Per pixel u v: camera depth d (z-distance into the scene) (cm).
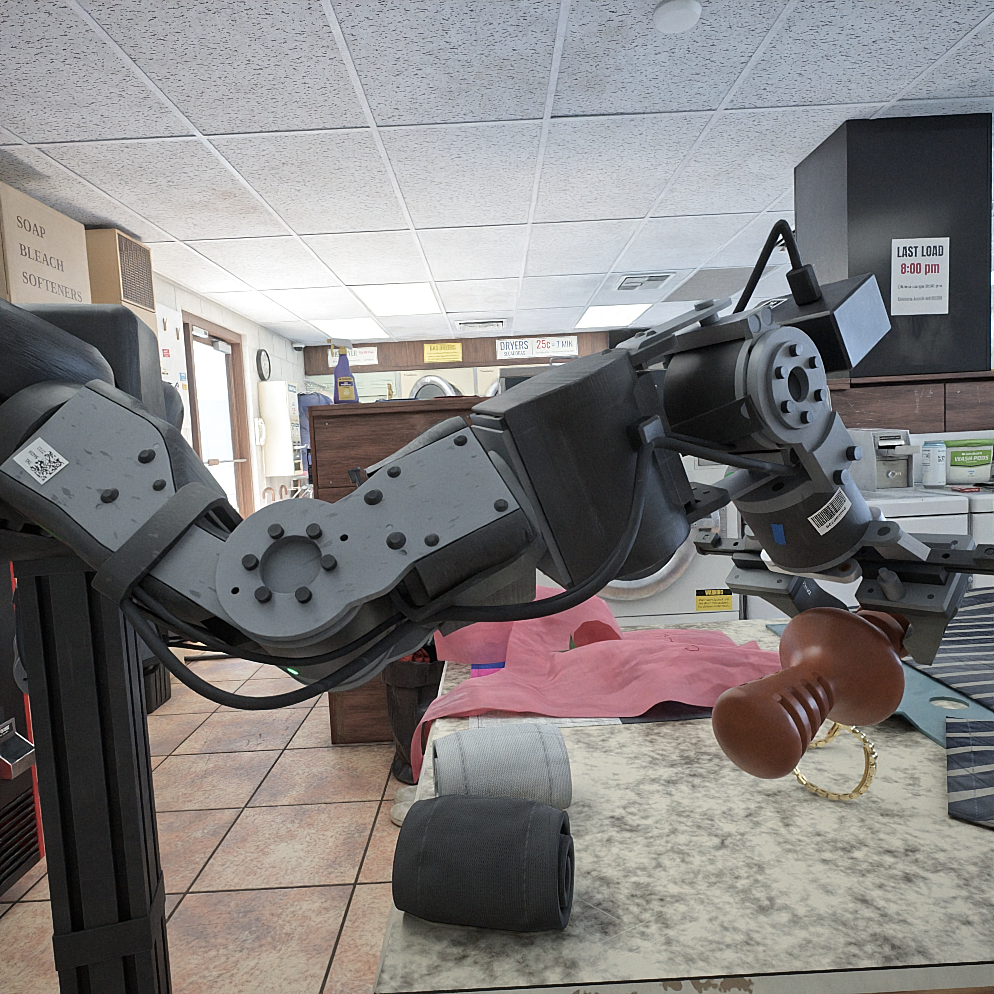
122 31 189.8
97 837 51.0
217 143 260.8
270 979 156.7
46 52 197.7
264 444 613.3
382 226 368.0
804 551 36.3
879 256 271.3
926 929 36.5
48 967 164.0
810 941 36.1
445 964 35.8
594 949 36.3
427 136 263.7
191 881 194.6
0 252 251.3
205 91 222.9
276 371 666.3
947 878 40.5
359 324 652.7
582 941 36.9
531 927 36.8
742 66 224.8
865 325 35.4
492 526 27.6
